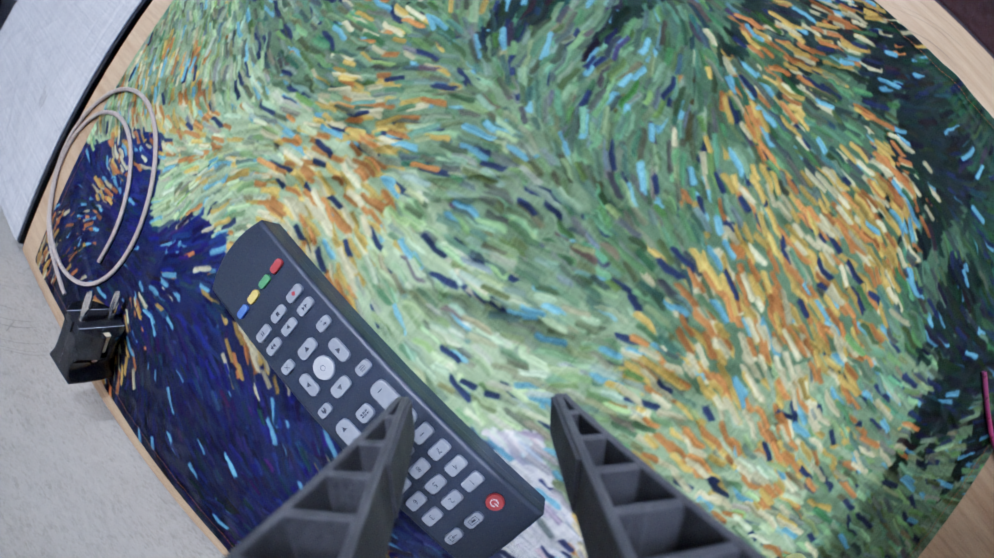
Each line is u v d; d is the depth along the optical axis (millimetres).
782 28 191
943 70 172
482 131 215
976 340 168
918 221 177
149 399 247
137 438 250
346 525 75
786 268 190
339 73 229
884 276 180
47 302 273
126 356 250
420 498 189
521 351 209
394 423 118
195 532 254
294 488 226
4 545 139
